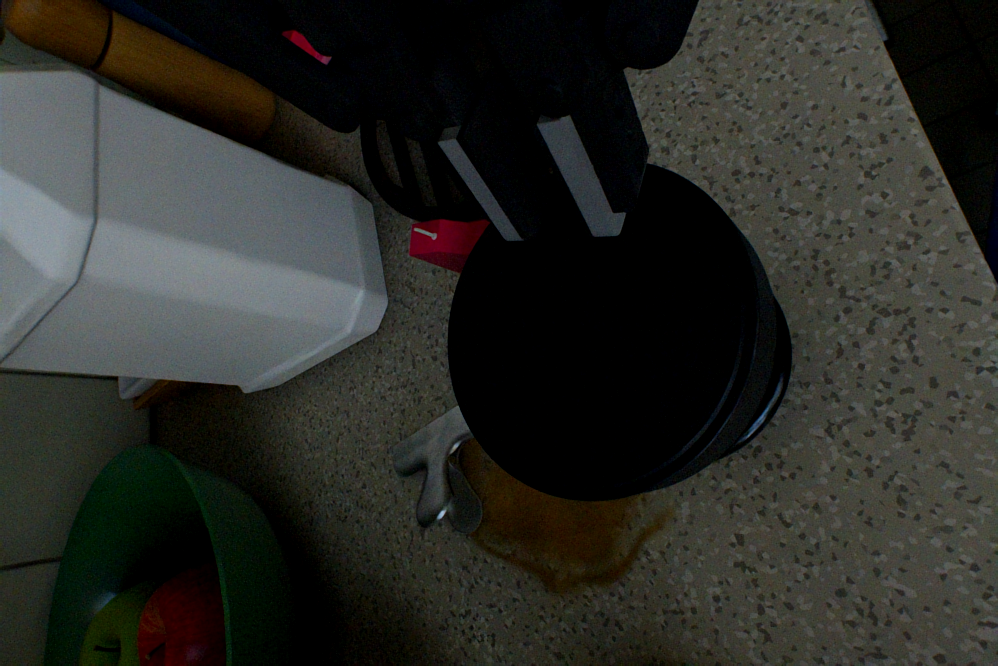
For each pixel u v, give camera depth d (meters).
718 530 0.217
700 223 0.138
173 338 0.294
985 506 0.173
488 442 0.168
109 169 0.231
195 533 0.406
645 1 0.078
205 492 0.297
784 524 0.204
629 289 0.147
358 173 0.387
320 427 0.374
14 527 0.424
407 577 0.310
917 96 0.959
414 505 0.314
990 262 0.713
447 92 0.114
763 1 0.235
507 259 0.173
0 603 0.407
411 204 0.323
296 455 0.385
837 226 0.207
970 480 0.176
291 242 0.296
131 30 0.386
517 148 0.135
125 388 0.465
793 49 0.225
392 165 0.366
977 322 0.180
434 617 0.295
